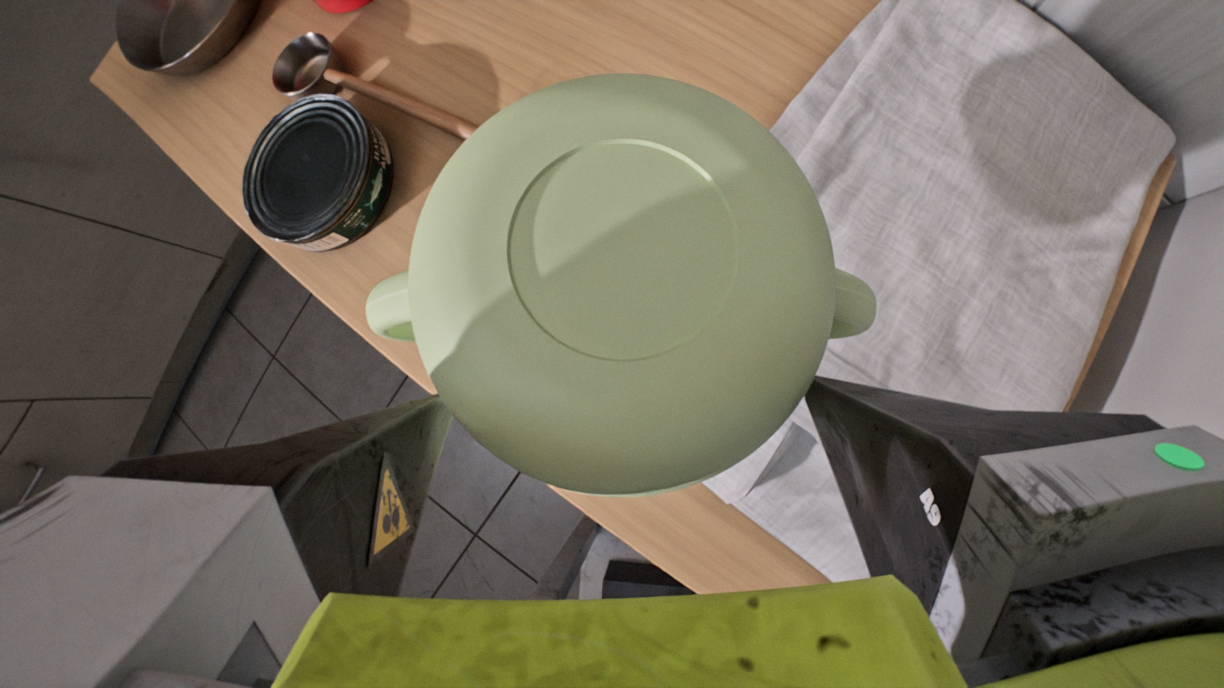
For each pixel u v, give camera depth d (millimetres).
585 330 82
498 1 290
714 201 85
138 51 290
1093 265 245
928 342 248
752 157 86
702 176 86
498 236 83
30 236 621
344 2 284
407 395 1141
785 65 275
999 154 251
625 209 85
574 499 267
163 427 1183
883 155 259
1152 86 238
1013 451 58
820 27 275
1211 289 229
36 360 719
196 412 1181
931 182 255
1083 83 244
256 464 63
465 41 289
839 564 246
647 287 83
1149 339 259
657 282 83
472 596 1101
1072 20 242
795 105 262
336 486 68
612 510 265
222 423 1172
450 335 83
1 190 568
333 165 258
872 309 125
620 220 85
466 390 84
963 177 253
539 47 285
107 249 747
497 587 1098
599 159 86
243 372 1176
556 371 81
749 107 274
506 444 86
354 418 91
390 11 295
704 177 86
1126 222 244
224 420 1172
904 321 250
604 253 84
